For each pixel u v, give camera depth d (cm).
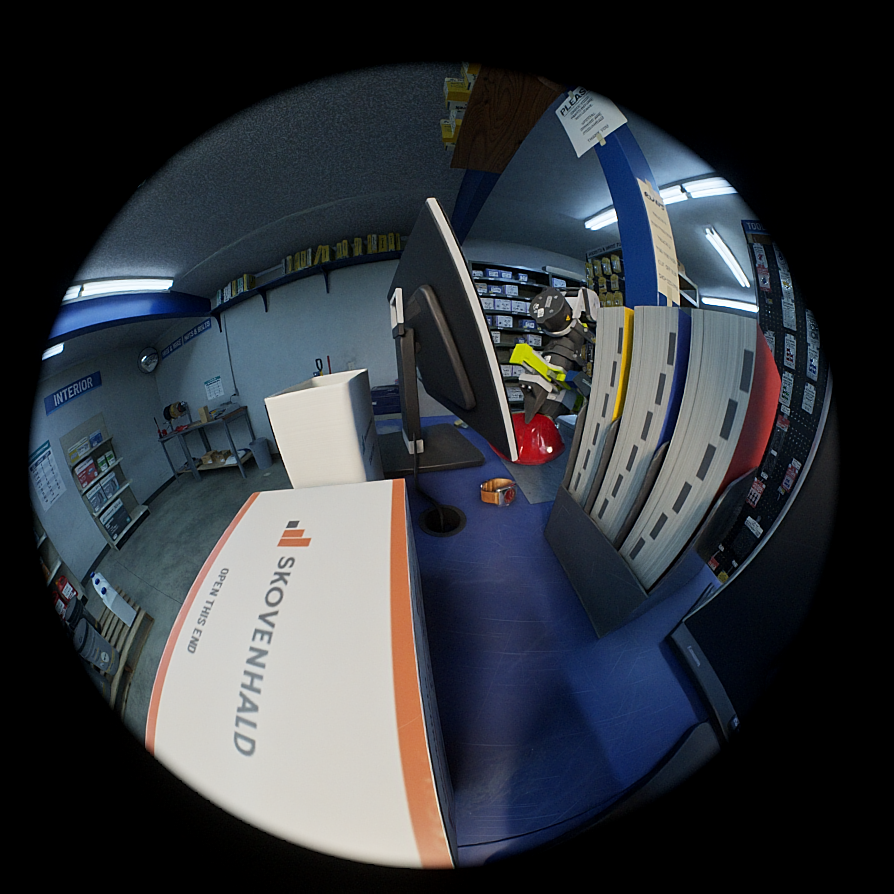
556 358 30.3
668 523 10.1
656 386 10.5
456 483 41.3
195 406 227.8
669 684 6.5
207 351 194.0
